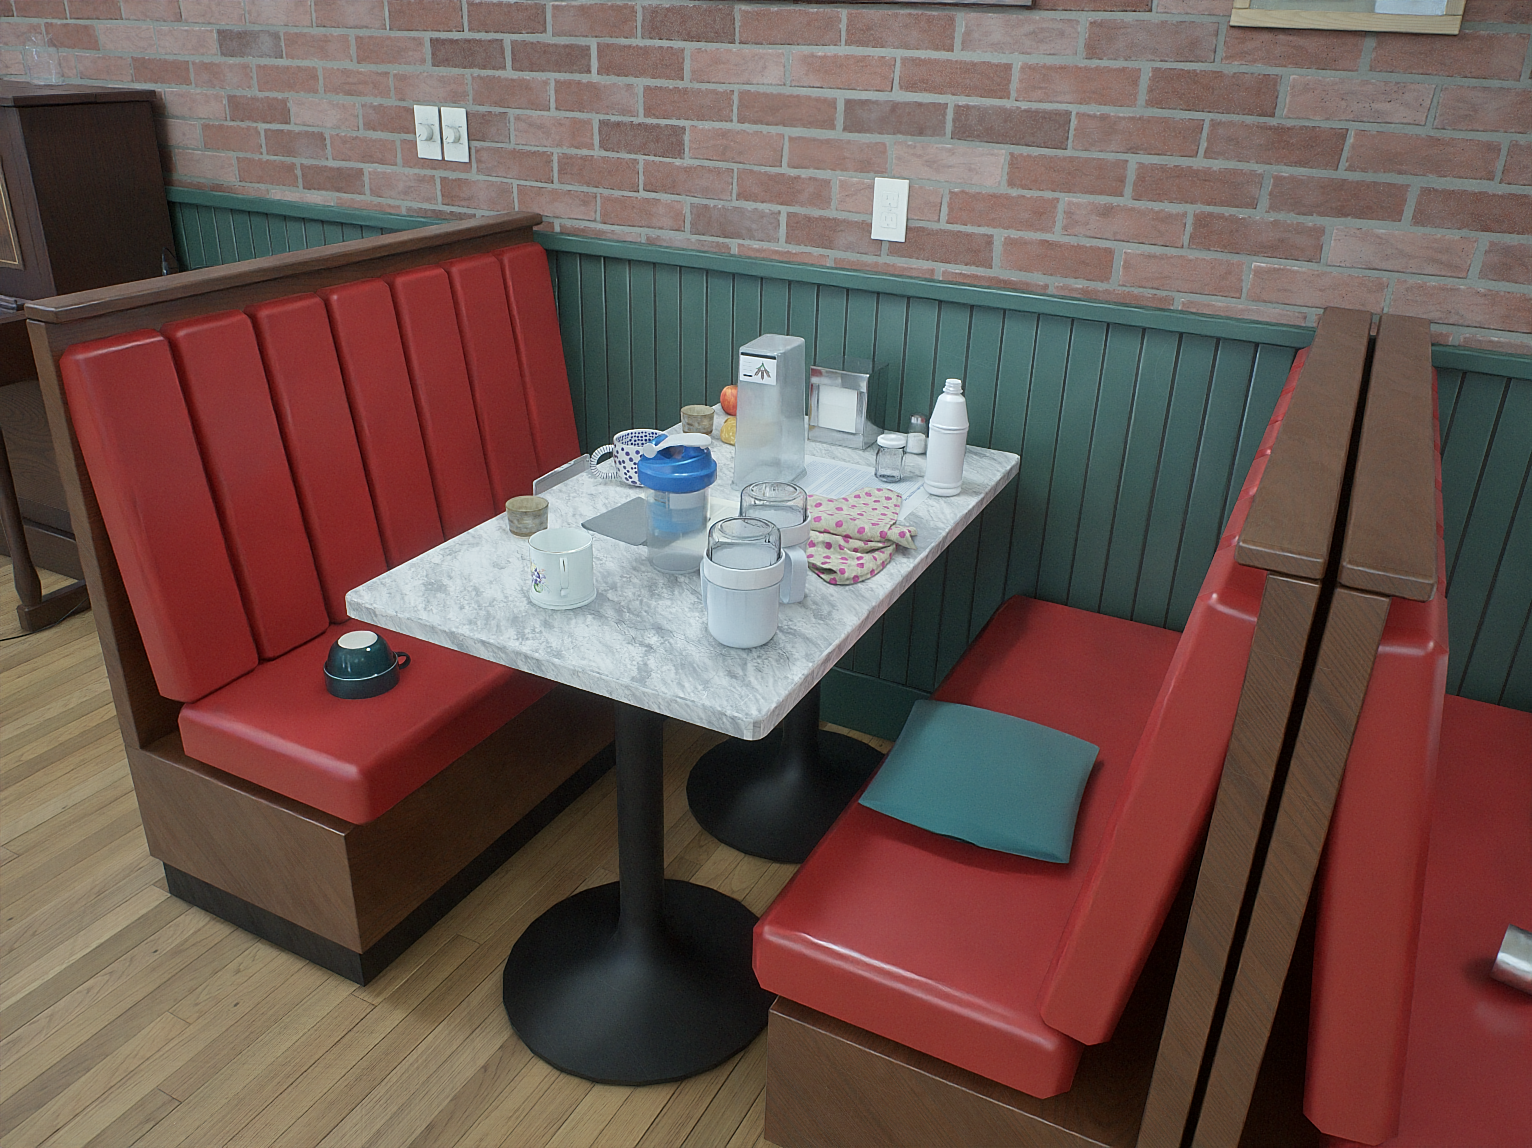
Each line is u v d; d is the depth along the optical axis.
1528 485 1.941
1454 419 1.957
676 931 2.054
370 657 1.931
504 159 2.640
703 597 1.592
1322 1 1.828
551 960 2.005
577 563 1.604
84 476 1.794
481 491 2.464
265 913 2.034
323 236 2.953
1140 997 1.552
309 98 2.832
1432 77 1.814
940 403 2.001
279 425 2.029
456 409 2.382
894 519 1.935
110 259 3.013
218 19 2.870
